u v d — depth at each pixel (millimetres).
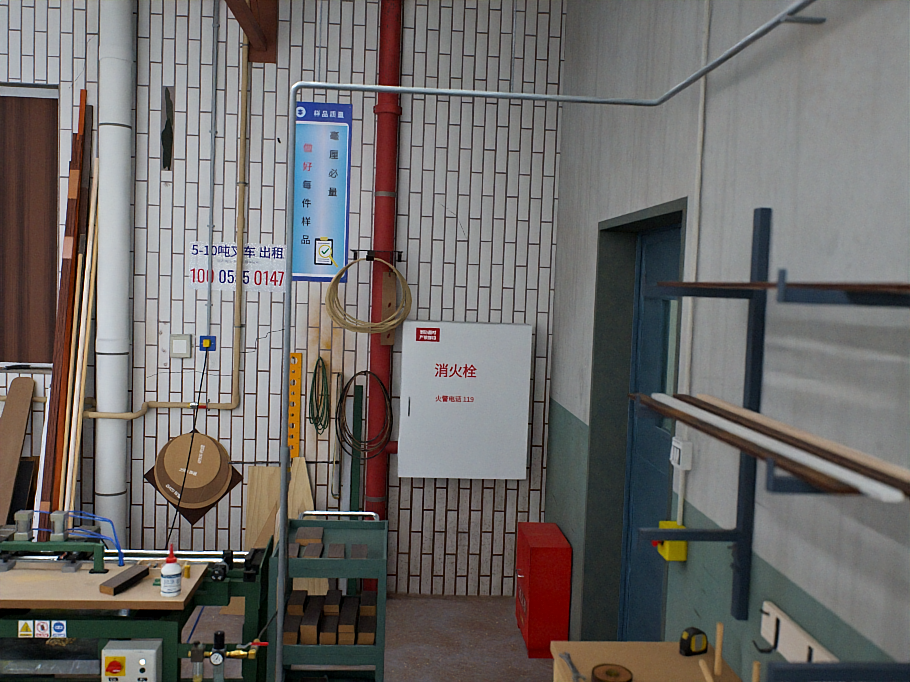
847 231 1695
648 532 2078
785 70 1994
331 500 4831
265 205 4703
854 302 1311
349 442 4589
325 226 4726
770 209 2041
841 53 1741
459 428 4652
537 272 4831
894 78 1550
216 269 4705
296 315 4753
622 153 3445
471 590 4920
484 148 4768
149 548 4777
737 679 2128
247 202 4697
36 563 2948
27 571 2868
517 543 4512
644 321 3734
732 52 2109
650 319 3647
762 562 2032
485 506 4894
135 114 4627
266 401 4771
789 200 1952
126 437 4592
